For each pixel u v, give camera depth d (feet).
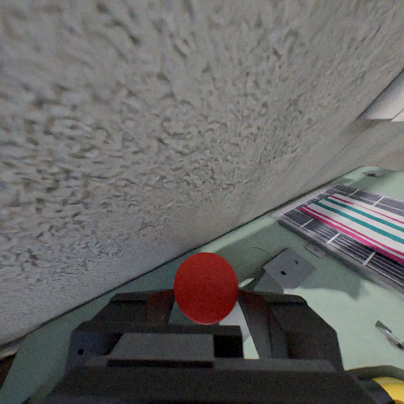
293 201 1.090
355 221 0.797
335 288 0.555
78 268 0.321
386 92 0.340
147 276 0.652
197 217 0.427
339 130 0.417
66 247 0.240
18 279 0.247
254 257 0.698
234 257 0.705
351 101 0.311
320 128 0.345
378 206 0.911
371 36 0.192
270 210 1.046
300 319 0.179
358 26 0.170
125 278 0.596
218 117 0.178
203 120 0.171
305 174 0.660
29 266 0.233
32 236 0.187
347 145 0.604
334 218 0.829
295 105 0.231
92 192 0.177
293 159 0.426
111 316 0.185
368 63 0.235
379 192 1.114
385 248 0.629
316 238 0.723
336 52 0.186
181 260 0.712
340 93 0.266
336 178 1.383
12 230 0.166
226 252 0.734
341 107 0.311
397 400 0.318
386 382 0.346
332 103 0.280
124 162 0.165
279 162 0.392
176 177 0.232
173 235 0.453
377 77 0.284
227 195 0.402
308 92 0.221
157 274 0.657
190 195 0.301
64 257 0.260
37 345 0.472
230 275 0.407
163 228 0.371
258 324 0.242
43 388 0.393
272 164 0.380
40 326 0.557
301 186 0.865
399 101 0.331
